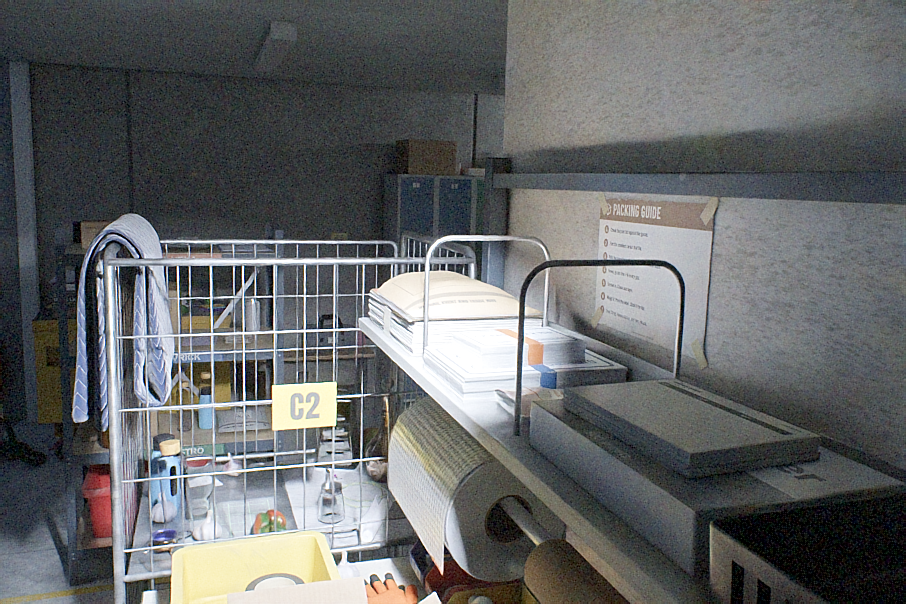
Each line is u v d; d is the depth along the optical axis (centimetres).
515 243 161.8
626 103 119.1
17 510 393.8
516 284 161.6
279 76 543.4
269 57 407.7
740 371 94.9
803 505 59.6
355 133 584.9
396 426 151.3
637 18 115.7
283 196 573.8
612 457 67.6
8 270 520.6
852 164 78.2
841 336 79.9
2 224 515.6
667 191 101.6
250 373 584.1
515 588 148.8
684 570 57.8
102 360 162.8
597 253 128.5
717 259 98.8
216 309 491.0
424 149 566.4
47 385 451.9
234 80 551.1
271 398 390.7
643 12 114.1
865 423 77.2
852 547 56.1
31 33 402.2
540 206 149.6
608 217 124.5
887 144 74.2
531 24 152.2
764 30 89.9
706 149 100.5
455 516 117.9
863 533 56.3
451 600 144.5
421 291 135.0
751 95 92.2
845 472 65.2
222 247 347.1
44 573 333.0
